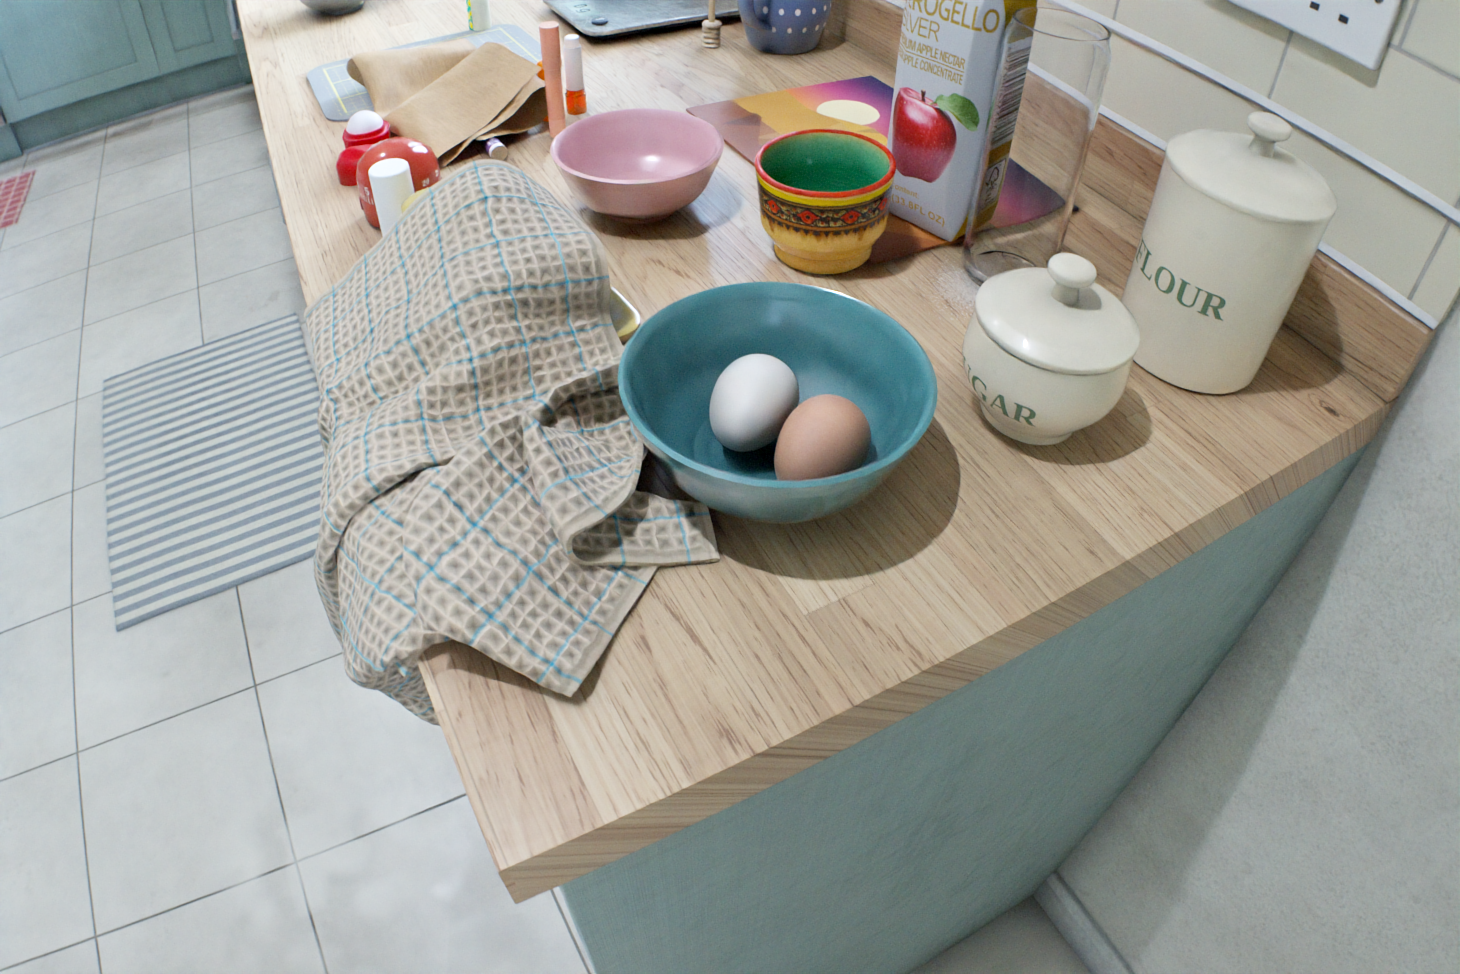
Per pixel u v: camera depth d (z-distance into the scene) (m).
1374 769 0.635
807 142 0.607
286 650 1.434
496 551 0.389
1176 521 0.454
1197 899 0.885
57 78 2.730
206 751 1.294
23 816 1.181
